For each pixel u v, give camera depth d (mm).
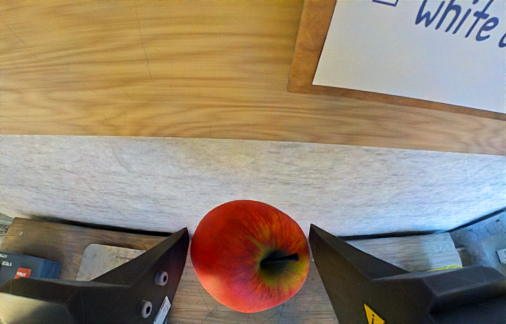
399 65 76
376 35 68
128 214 363
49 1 72
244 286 92
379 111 126
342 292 80
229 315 356
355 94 92
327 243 93
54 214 413
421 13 59
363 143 153
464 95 85
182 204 307
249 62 103
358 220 367
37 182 273
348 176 232
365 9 61
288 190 262
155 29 88
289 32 89
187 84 114
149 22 85
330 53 76
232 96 122
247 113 133
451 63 72
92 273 358
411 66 76
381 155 198
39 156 211
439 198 292
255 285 95
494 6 52
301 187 255
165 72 107
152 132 148
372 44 71
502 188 266
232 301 93
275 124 140
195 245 106
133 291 65
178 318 347
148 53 98
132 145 192
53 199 330
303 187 255
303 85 90
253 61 103
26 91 112
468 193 279
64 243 404
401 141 149
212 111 132
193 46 96
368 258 76
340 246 88
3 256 320
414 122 131
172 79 111
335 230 417
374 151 192
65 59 96
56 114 130
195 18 84
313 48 75
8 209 420
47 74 103
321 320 352
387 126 137
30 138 183
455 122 128
